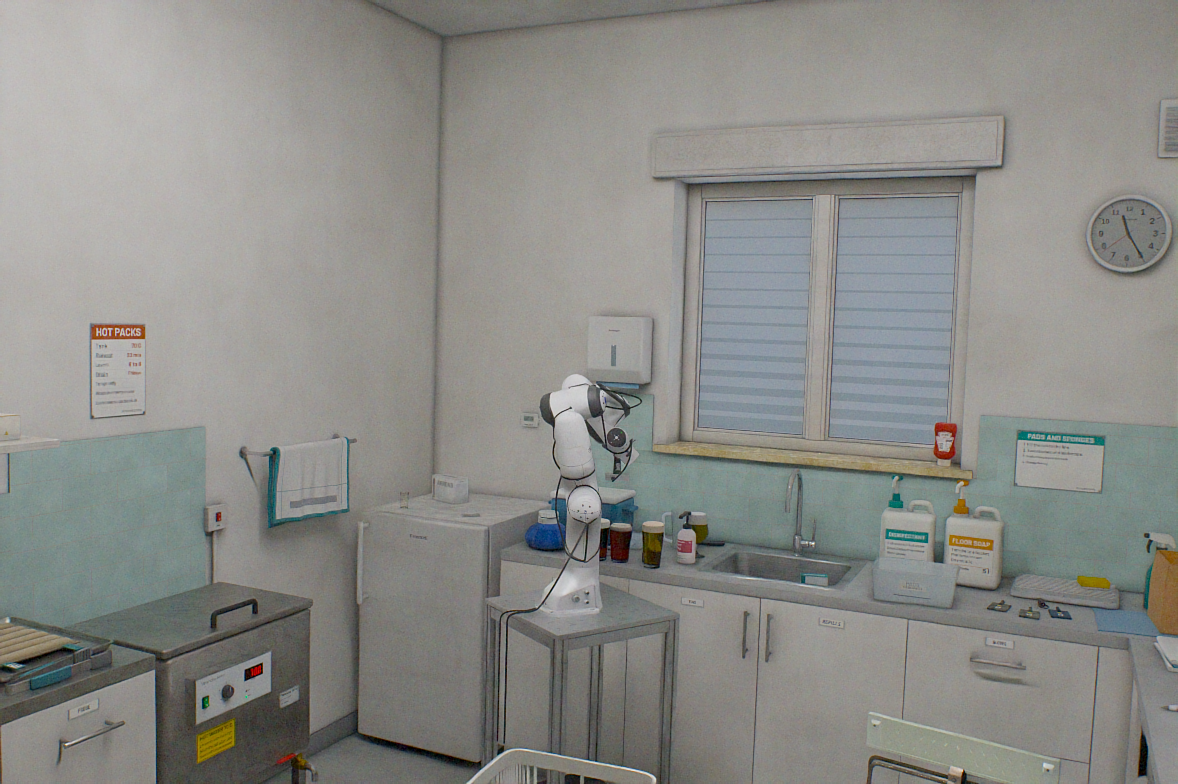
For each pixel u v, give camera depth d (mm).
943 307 4002
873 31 3876
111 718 2520
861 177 4058
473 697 4009
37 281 2913
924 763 3309
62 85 2947
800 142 3970
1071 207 3611
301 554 4021
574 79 4430
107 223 3118
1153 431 3526
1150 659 2830
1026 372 3703
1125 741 3048
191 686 2788
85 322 3067
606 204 4393
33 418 2926
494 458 4697
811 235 4199
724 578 3626
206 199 3474
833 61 3947
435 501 4472
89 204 3055
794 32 4007
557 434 3207
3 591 2860
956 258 3957
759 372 4337
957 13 3743
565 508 4160
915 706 3314
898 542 3667
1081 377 3624
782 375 4295
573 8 4214
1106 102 3545
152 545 3337
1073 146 3598
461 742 4045
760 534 4160
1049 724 3139
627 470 4403
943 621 3263
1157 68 3471
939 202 3989
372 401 4385
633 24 4299
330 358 4117
